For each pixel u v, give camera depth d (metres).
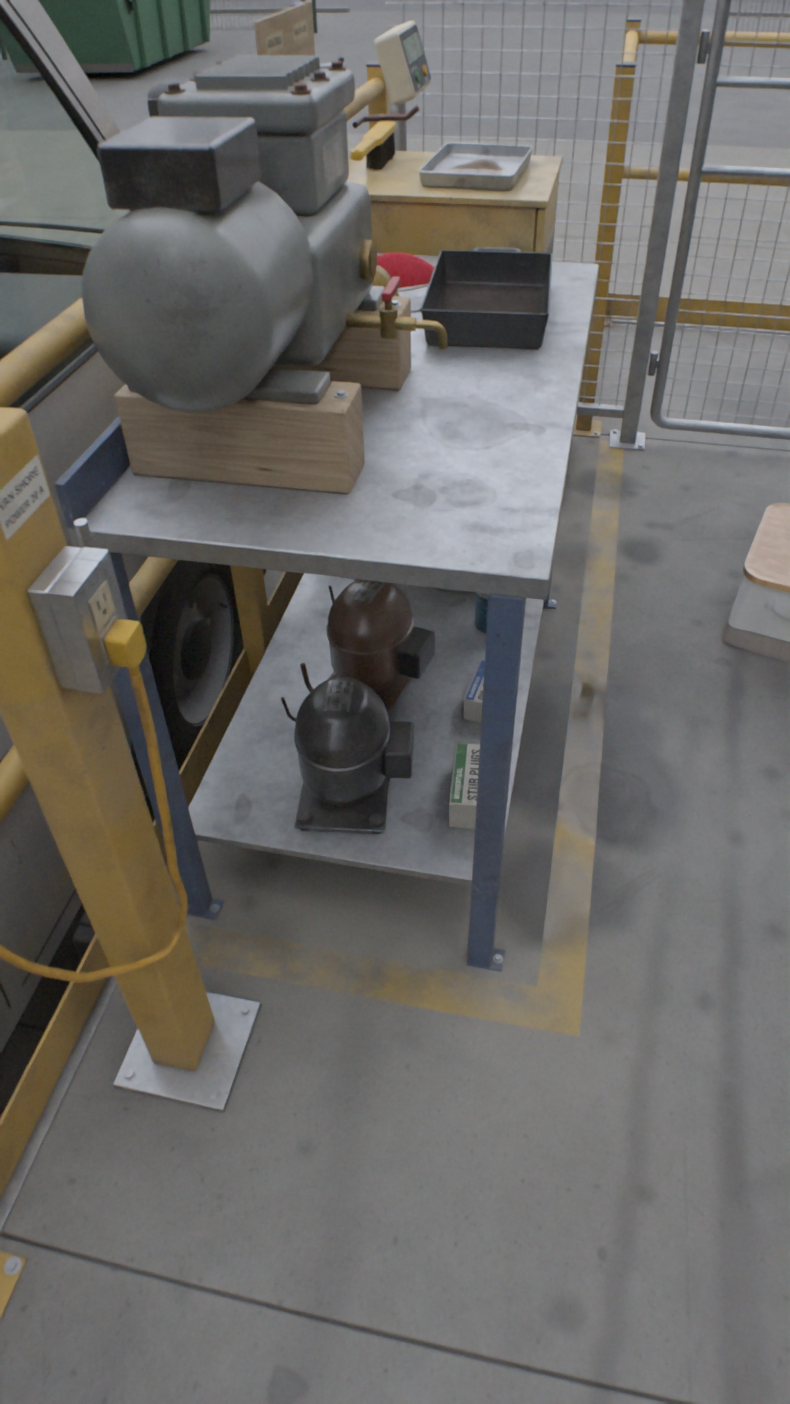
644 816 1.776
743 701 2.006
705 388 3.159
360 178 1.870
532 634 1.897
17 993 1.821
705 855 1.704
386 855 1.490
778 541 2.106
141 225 0.877
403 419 1.280
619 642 2.162
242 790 1.600
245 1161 1.320
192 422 1.110
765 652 2.110
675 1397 1.098
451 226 1.796
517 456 1.195
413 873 1.472
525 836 1.747
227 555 1.069
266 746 1.677
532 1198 1.274
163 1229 1.254
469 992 1.511
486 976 1.532
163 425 1.121
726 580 2.334
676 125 2.270
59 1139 1.346
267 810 1.565
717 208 6.828
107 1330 1.164
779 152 8.131
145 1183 1.299
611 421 2.988
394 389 1.348
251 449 1.118
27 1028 2.118
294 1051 1.443
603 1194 1.276
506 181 1.759
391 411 1.299
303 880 1.684
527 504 1.108
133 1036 1.466
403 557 1.031
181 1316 1.175
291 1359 1.138
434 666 1.830
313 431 1.083
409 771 1.502
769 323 3.509
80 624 0.814
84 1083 1.409
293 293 0.981
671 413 3.023
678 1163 1.303
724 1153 1.311
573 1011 1.482
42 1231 1.253
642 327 2.621
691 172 2.344
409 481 1.154
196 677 2.573
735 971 1.527
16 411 0.763
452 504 1.111
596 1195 1.275
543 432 1.243
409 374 1.389
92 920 1.153
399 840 1.512
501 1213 1.261
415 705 1.748
